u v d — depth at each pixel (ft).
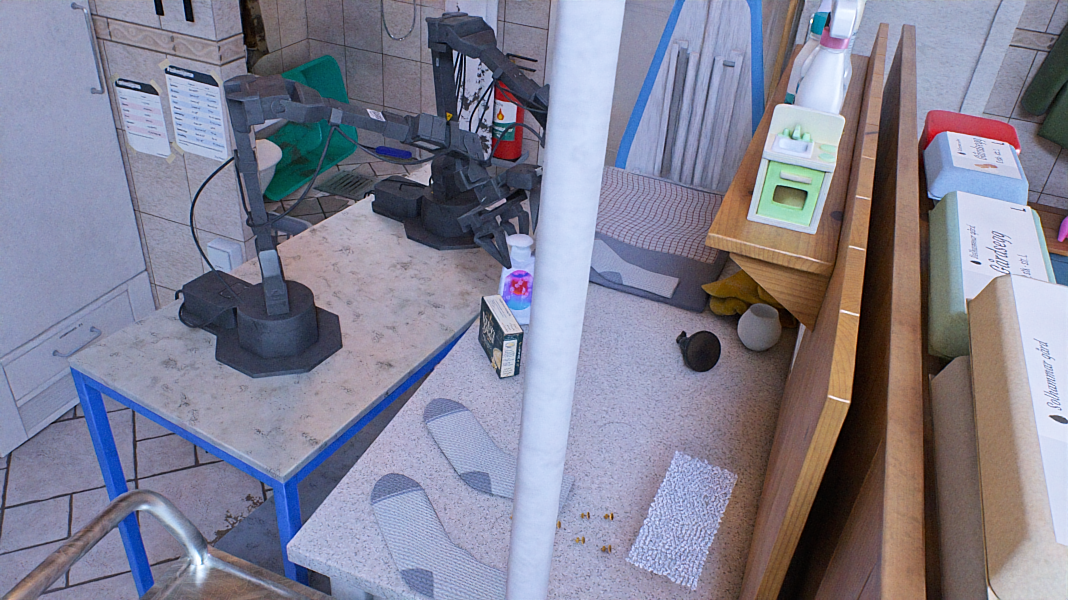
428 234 5.679
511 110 11.850
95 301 7.801
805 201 3.194
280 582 3.205
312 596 3.164
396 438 3.798
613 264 5.190
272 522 5.689
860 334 2.977
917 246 2.685
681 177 6.473
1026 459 1.375
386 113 4.152
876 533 1.722
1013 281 1.877
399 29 12.412
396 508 3.411
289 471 3.780
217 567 3.281
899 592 1.507
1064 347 1.662
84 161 7.236
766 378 4.422
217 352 4.406
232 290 4.390
